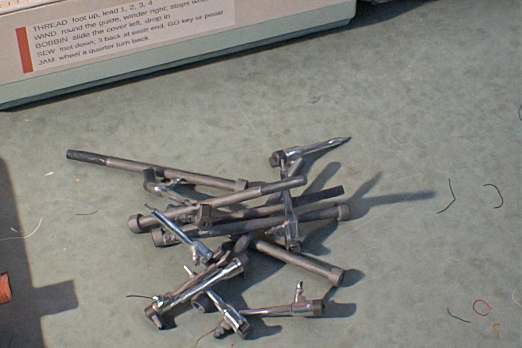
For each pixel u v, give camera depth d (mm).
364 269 735
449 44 838
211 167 780
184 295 704
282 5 802
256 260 739
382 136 793
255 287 729
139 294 727
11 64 769
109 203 765
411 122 799
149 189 761
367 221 755
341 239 747
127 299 725
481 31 845
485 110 804
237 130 797
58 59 777
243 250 732
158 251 744
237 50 831
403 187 769
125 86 820
